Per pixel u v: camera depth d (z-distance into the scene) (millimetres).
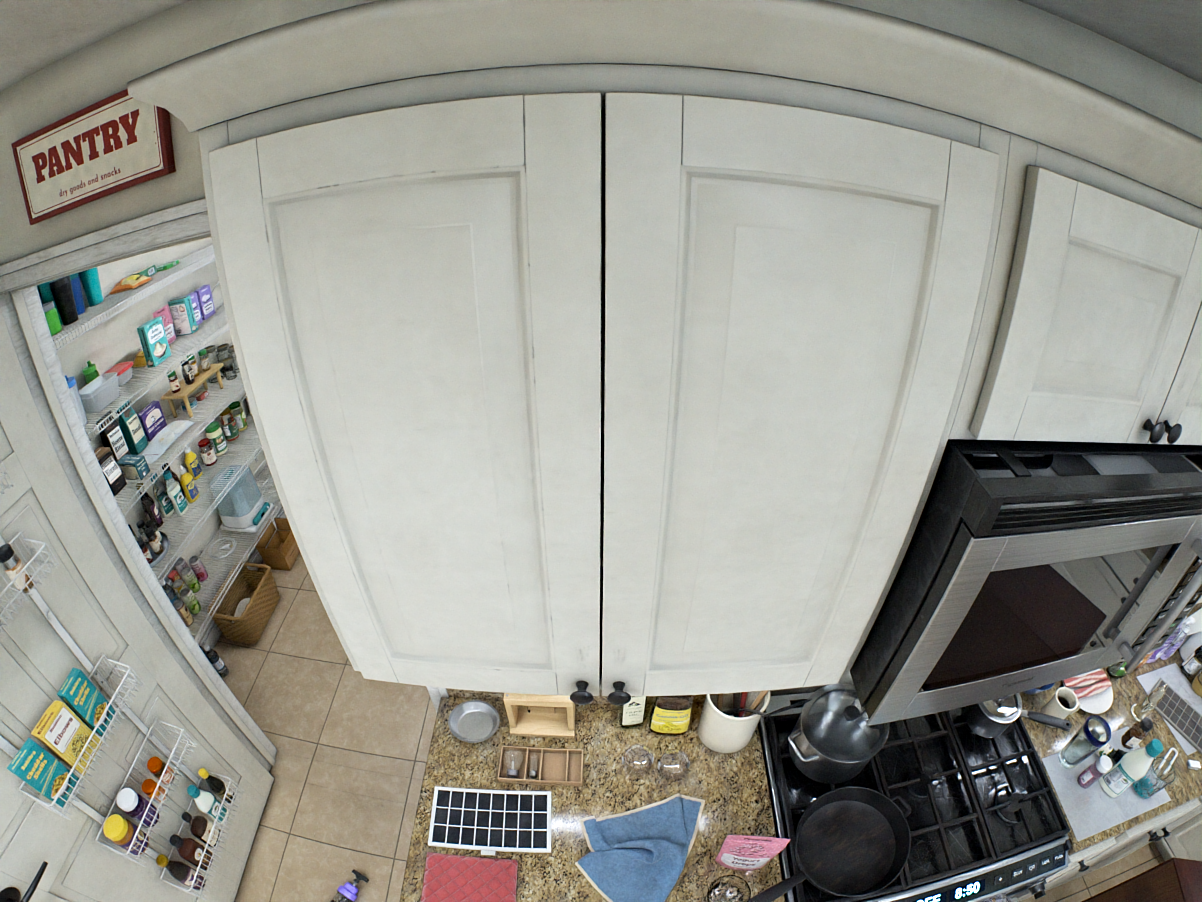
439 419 516
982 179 370
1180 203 354
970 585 522
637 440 522
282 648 2409
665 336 467
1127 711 1001
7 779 637
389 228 421
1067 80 285
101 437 1629
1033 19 486
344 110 379
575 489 553
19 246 678
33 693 768
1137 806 766
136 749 1078
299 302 458
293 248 430
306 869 1483
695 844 959
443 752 1153
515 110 369
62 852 712
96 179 621
